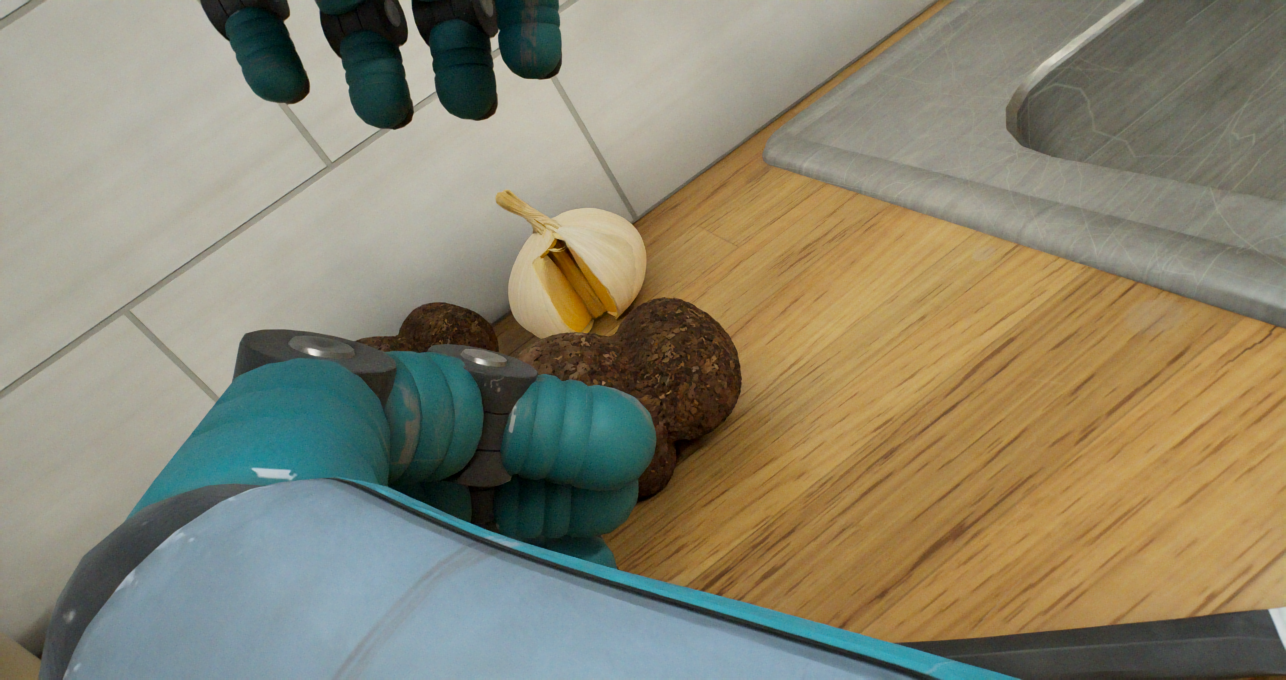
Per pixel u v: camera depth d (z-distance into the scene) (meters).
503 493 0.105
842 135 0.353
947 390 0.217
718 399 0.224
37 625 0.359
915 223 0.281
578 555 0.118
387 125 0.185
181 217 0.325
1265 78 0.353
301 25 0.317
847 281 0.276
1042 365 0.207
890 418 0.220
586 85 0.366
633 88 0.374
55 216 0.309
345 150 0.339
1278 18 0.345
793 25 0.393
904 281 0.261
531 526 0.107
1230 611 0.145
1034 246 0.242
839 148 0.345
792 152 0.361
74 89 0.298
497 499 0.105
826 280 0.282
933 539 0.185
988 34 0.356
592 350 0.231
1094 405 0.191
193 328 0.341
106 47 0.297
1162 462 0.172
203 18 0.305
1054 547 0.170
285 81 0.170
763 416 0.246
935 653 0.159
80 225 0.313
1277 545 0.149
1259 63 0.349
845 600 0.185
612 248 0.315
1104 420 0.187
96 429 0.341
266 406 0.056
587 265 0.312
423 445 0.079
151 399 0.344
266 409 0.055
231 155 0.324
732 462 0.237
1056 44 0.321
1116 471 0.176
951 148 0.302
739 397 0.258
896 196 0.295
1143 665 0.140
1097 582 0.160
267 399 0.057
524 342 0.361
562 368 0.224
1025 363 0.211
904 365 0.232
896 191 0.296
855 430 0.223
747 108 0.399
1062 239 0.234
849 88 0.383
